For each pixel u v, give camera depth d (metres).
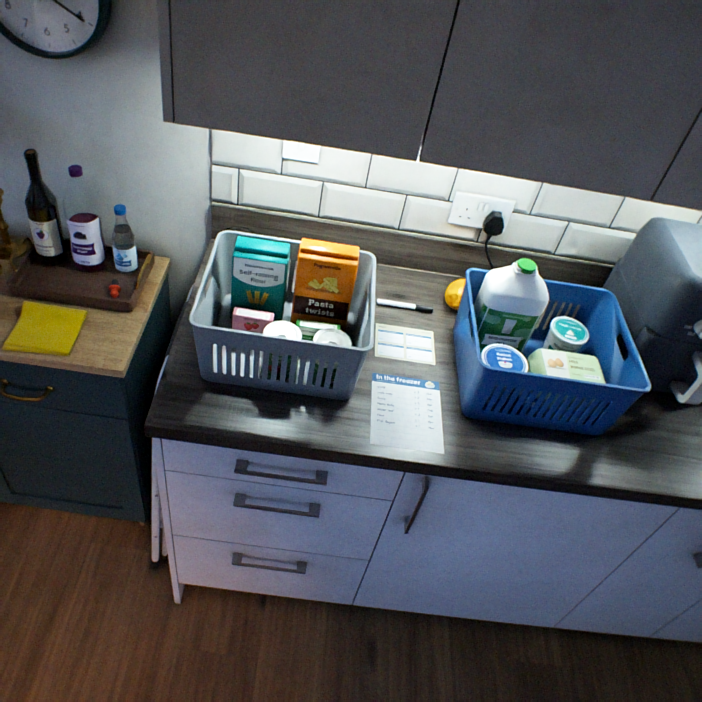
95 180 1.492
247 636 1.772
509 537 1.399
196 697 1.639
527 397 1.276
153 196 1.514
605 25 0.822
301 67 0.891
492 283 1.264
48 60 1.287
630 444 1.282
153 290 1.542
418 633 1.847
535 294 1.250
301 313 1.340
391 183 1.439
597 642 1.899
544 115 0.917
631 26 0.820
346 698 1.691
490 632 1.878
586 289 1.366
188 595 1.830
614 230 1.492
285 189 1.469
